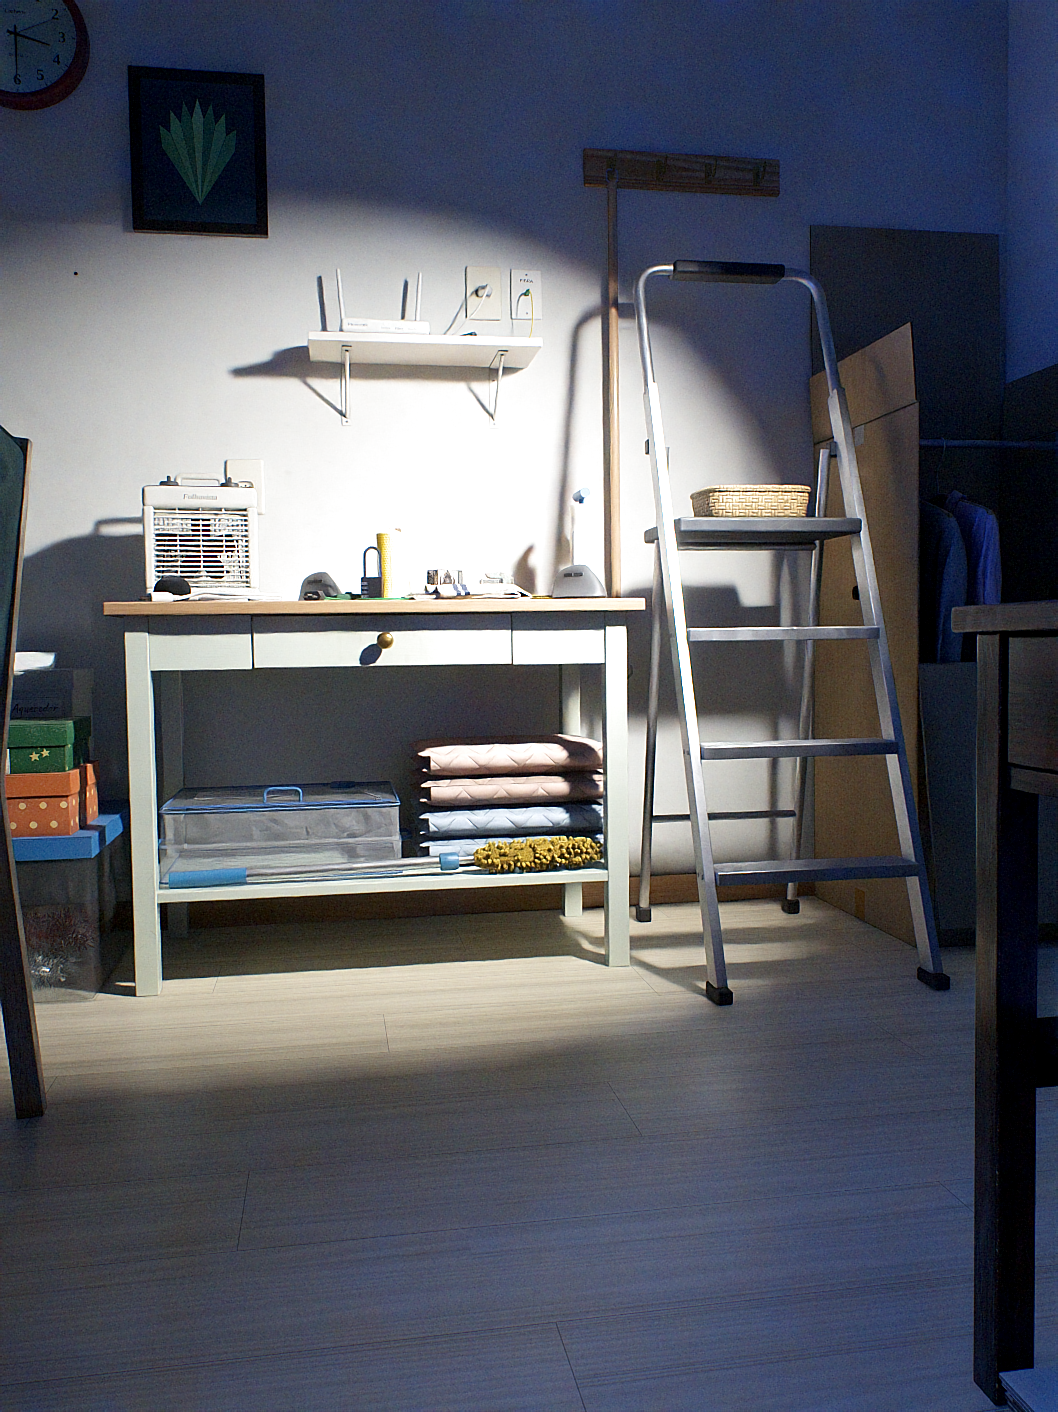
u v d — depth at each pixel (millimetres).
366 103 2660
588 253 2764
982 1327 983
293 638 2169
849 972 2243
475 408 2736
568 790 2378
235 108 2592
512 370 2746
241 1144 1502
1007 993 950
